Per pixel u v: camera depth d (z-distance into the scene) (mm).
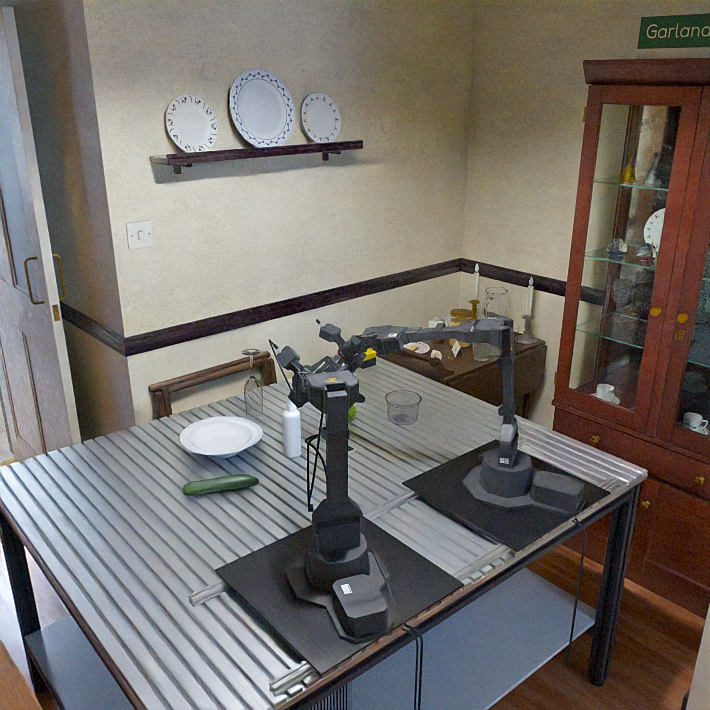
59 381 2630
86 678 1992
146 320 2404
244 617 1452
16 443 3380
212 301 2558
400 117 2918
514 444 1792
